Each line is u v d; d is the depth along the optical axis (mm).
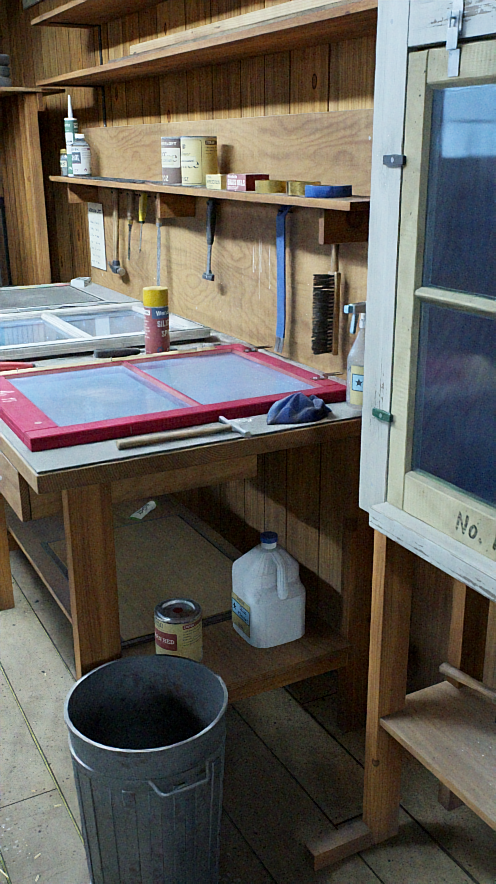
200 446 1691
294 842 1861
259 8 2400
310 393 1924
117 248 3315
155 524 2715
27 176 3748
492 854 1827
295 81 2300
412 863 1806
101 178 3125
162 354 2291
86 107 3747
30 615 2770
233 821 1920
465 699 1804
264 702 2327
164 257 3009
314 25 1824
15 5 4425
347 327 2093
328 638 2105
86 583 1725
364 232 1953
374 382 1530
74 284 3612
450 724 1727
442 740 1681
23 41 4404
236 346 2387
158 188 2583
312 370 2239
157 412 1793
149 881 1616
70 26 3486
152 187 2622
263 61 2425
